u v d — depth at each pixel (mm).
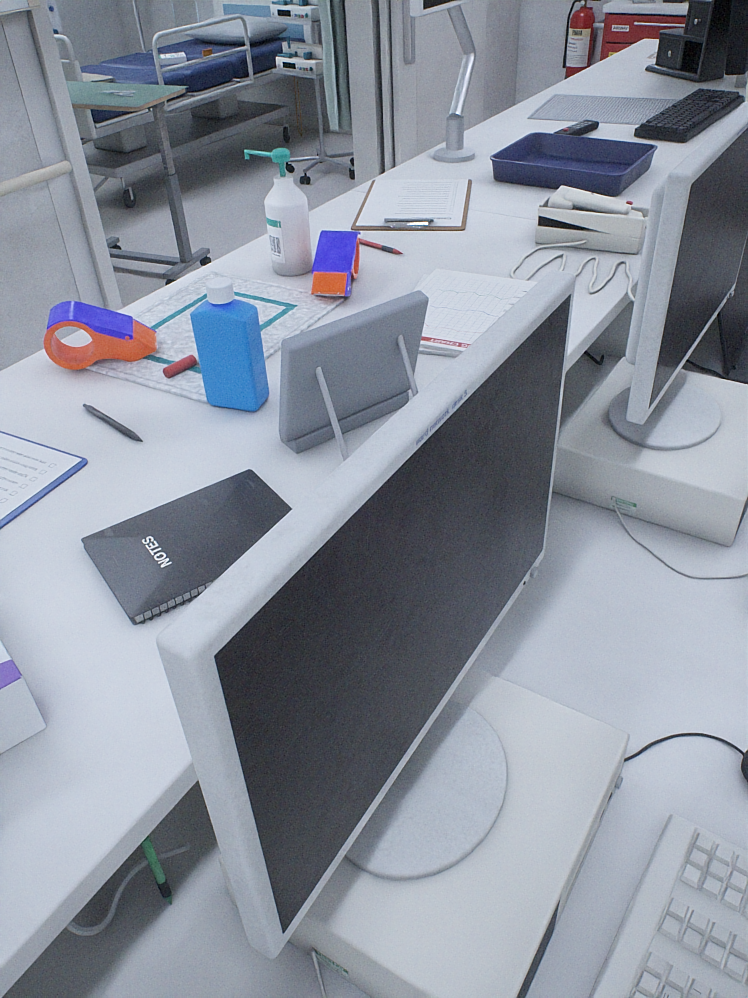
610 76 2614
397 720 638
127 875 833
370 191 1799
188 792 927
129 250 4503
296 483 963
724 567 1174
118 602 819
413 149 4296
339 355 943
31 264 2766
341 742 555
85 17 6574
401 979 681
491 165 1920
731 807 882
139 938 802
